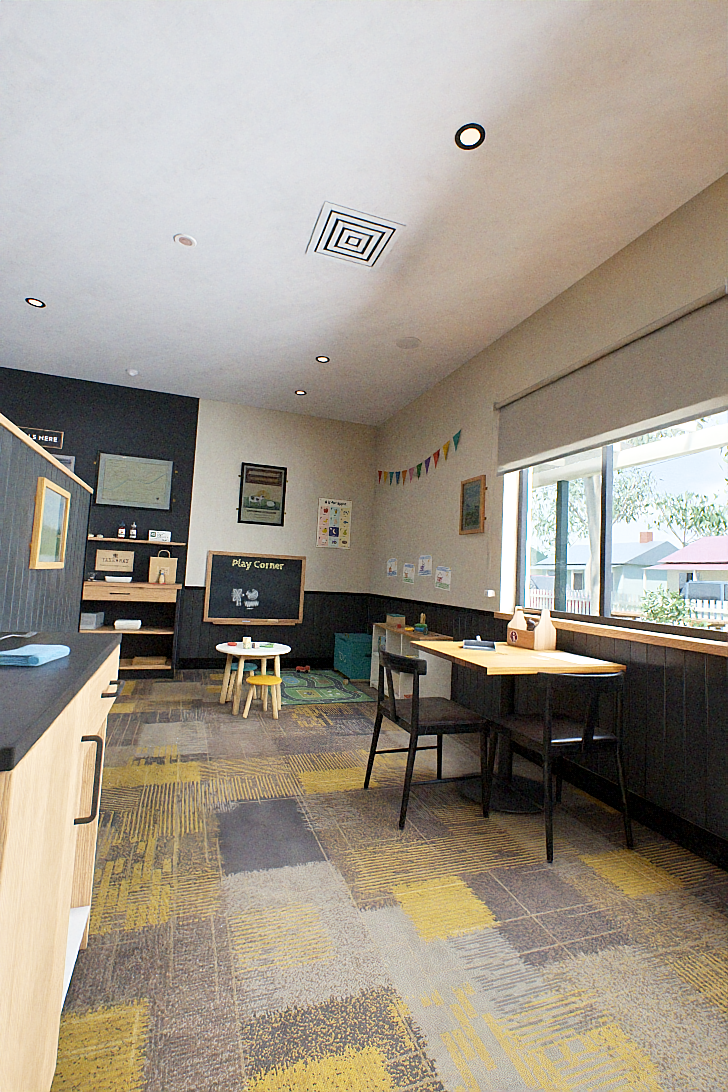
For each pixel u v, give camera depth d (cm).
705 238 230.3
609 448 293.4
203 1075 109.5
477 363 412.5
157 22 173.6
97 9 170.5
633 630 257.8
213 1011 125.4
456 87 190.9
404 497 533.4
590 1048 120.8
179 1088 106.5
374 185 241.0
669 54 175.2
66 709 83.7
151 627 516.1
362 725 370.6
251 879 179.6
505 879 187.7
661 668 235.3
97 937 148.0
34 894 71.8
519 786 267.6
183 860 189.0
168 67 189.1
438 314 355.4
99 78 194.8
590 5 161.7
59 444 508.3
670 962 150.1
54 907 86.2
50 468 237.7
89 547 514.2
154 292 346.2
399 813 235.7
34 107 208.8
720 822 205.1
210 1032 119.7
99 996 128.0
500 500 367.6
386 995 132.9
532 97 193.3
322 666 587.4
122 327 400.2
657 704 235.9
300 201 253.9
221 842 202.8
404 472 536.5
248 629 562.8
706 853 208.3
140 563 529.4
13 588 199.4
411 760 224.5
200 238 286.7
